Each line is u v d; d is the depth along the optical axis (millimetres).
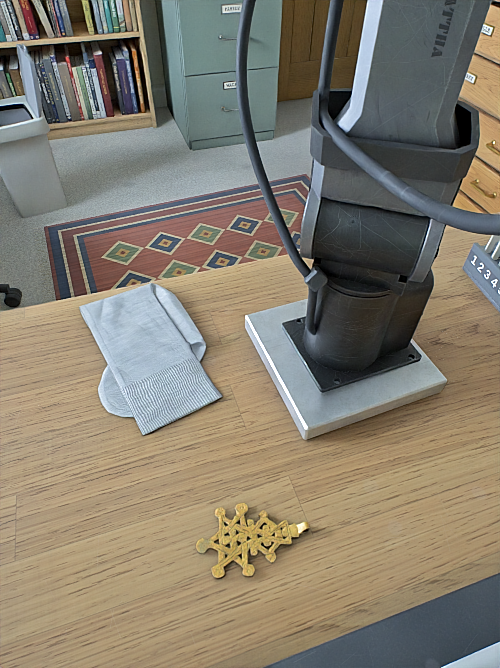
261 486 315
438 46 193
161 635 255
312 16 2465
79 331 414
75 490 312
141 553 284
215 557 283
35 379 377
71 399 363
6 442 337
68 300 442
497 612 235
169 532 293
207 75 2067
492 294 440
